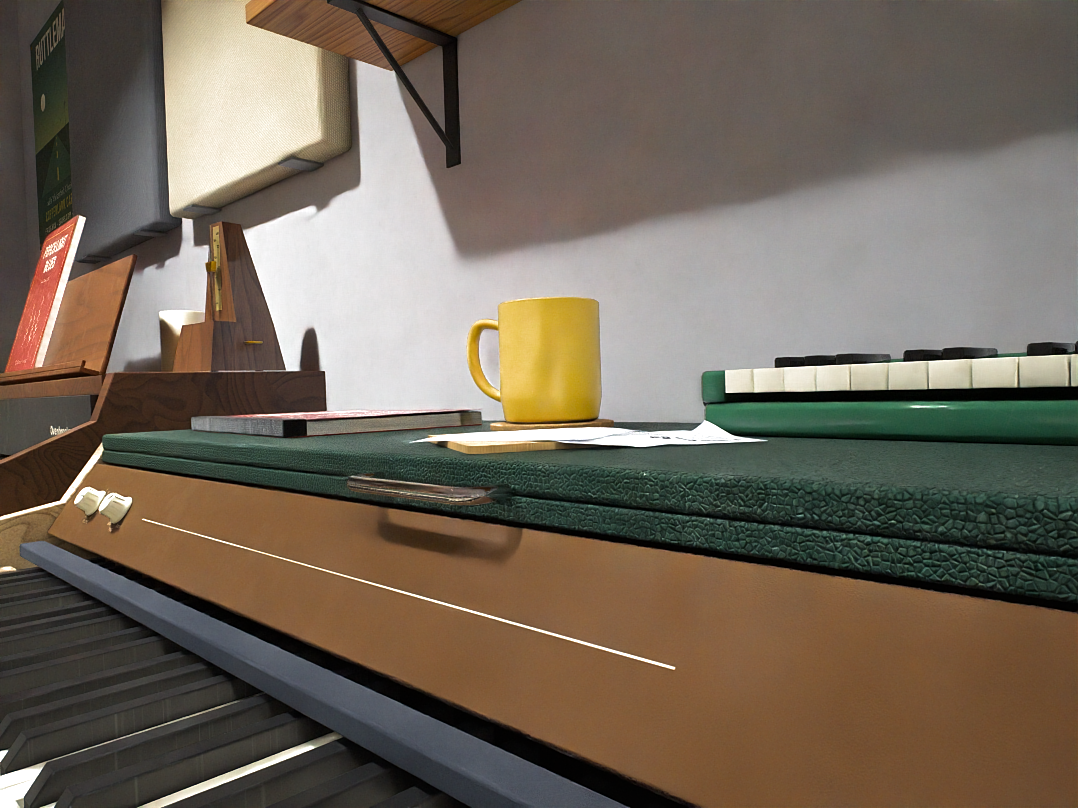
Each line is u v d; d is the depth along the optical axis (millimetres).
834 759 207
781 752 216
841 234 598
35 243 2308
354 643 358
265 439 582
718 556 434
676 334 709
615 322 759
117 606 494
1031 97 506
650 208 724
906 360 415
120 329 1795
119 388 876
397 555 376
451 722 341
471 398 917
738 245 661
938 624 211
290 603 409
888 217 573
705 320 687
